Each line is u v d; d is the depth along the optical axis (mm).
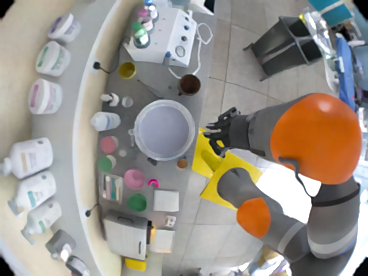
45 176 245
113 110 749
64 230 300
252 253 2093
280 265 1124
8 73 104
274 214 379
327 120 96
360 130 61
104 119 574
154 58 654
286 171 1869
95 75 599
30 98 182
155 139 668
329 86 1752
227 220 1884
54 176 278
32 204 166
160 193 802
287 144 155
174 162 809
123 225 698
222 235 1923
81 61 251
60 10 174
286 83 1698
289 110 158
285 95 1718
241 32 1562
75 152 287
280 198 1931
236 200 651
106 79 735
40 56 170
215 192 849
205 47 741
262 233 363
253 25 1552
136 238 716
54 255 187
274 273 1147
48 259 196
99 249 750
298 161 142
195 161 1714
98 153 770
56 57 192
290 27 966
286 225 310
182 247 1902
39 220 177
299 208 2042
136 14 672
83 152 633
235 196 659
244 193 637
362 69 979
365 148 1234
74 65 250
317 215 137
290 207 1997
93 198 764
